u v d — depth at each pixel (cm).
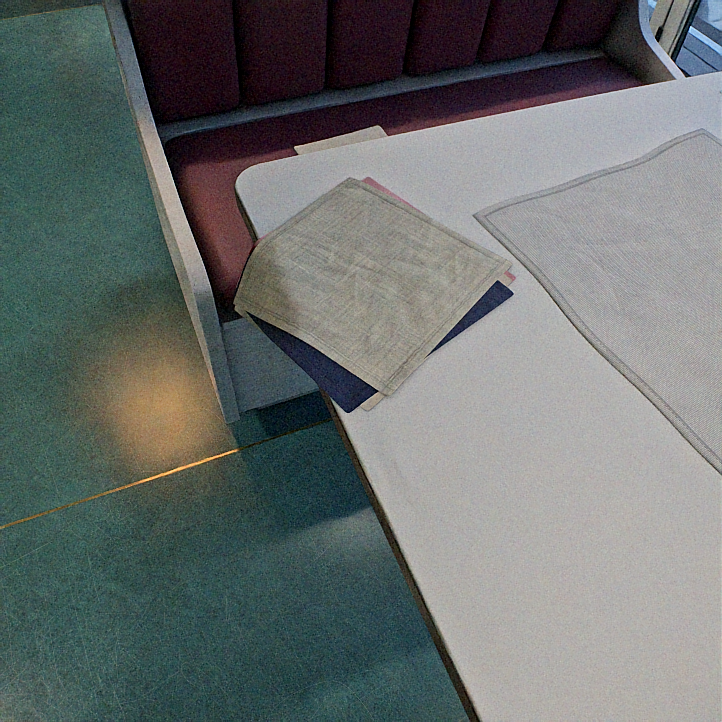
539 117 84.7
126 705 104.4
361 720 104.7
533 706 41.5
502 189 74.7
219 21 112.6
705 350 60.9
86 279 162.9
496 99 138.5
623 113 86.4
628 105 87.8
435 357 59.0
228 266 103.7
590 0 141.7
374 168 76.1
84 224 175.6
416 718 105.2
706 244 70.4
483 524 49.2
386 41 130.3
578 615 45.2
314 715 104.9
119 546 120.9
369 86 141.7
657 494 51.4
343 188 73.0
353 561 121.3
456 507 50.0
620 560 47.9
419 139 80.2
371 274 64.6
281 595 116.8
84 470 130.3
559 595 46.1
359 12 122.2
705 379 58.7
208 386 144.4
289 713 104.9
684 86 91.9
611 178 77.0
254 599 116.1
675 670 43.1
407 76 145.1
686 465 53.1
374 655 111.1
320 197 71.9
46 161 192.3
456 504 50.2
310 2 116.4
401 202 71.8
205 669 108.4
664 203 74.5
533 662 43.2
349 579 119.2
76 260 167.0
